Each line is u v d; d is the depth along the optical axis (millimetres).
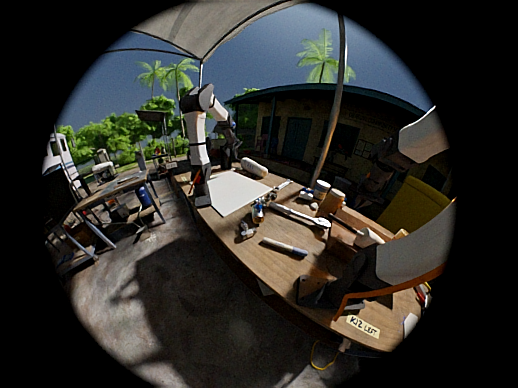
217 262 870
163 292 519
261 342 337
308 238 282
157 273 633
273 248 251
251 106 12479
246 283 535
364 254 99
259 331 407
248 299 616
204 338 322
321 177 2112
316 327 275
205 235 819
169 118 9169
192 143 291
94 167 362
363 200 233
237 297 624
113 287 324
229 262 648
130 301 328
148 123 8362
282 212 385
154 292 488
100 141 3462
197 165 360
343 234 273
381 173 131
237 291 666
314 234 295
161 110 7916
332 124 394
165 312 395
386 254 59
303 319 332
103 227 752
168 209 1405
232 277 766
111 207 1142
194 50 499
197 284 661
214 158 4921
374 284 62
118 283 381
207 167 371
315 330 262
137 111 1108
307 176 2831
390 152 87
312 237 285
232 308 545
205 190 405
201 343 286
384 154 103
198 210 351
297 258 226
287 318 351
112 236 724
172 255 829
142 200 1005
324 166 3511
